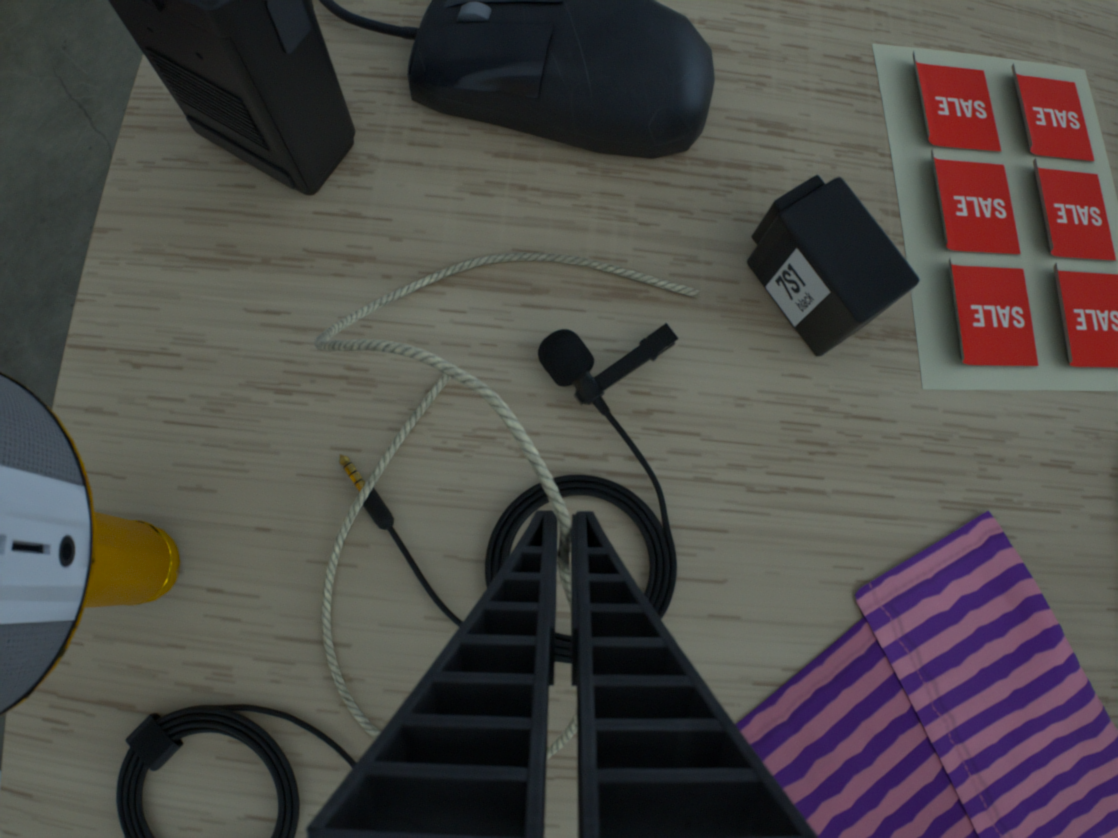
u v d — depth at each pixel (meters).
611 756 0.120
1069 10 0.316
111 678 0.242
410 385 0.266
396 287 0.273
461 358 0.269
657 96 0.261
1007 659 0.255
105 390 0.260
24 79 1.312
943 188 0.290
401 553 0.256
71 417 0.258
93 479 0.254
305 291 0.271
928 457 0.271
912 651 0.255
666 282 0.275
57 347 1.218
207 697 0.243
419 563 0.255
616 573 0.162
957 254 0.286
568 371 0.255
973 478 0.271
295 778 0.236
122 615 0.246
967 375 0.278
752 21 0.303
